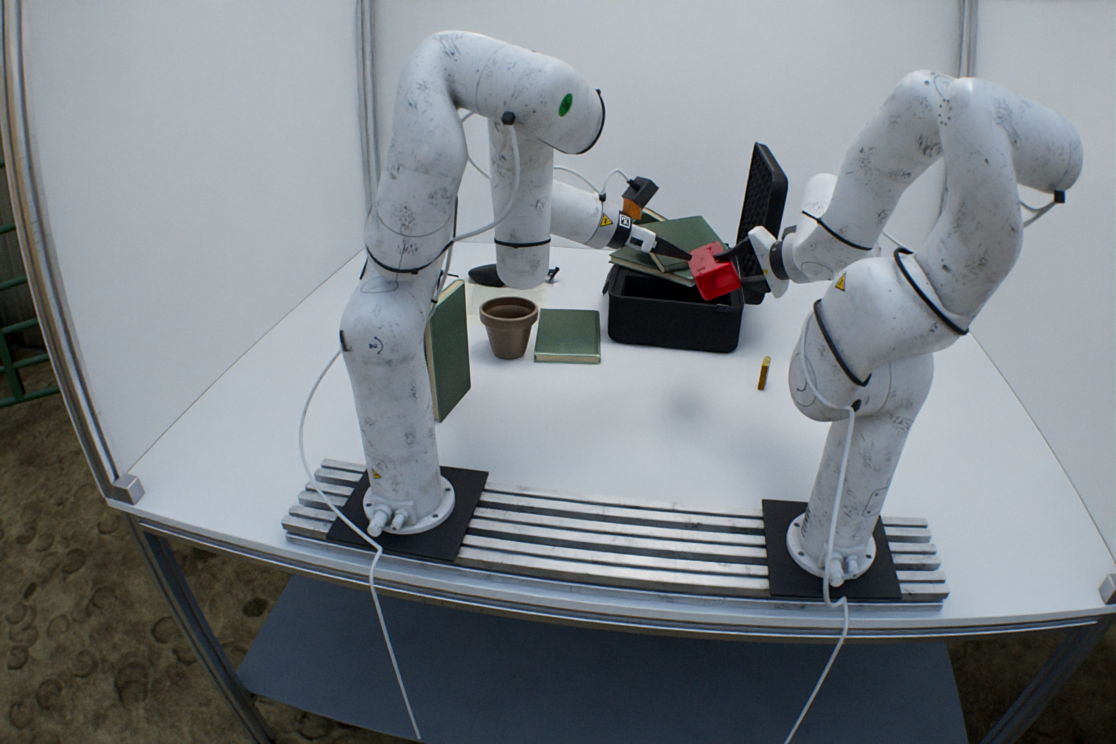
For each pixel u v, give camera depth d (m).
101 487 0.892
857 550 0.740
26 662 1.372
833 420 0.637
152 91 0.898
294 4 1.273
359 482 0.914
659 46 1.563
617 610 0.796
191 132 1.037
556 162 1.771
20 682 1.300
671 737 1.215
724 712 1.263
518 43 1.614
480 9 1.576
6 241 2.825
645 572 0.787
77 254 0.801
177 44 0.926
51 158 0.701
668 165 1.725
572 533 0.847
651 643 1.439
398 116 0.609
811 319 0.627
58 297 0.739
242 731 1.374
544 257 0.908
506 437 1.097
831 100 1.548
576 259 1.807
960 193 0.458
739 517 0.879
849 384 0.581
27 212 0.646
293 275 1.517
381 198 0.645
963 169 0.442
